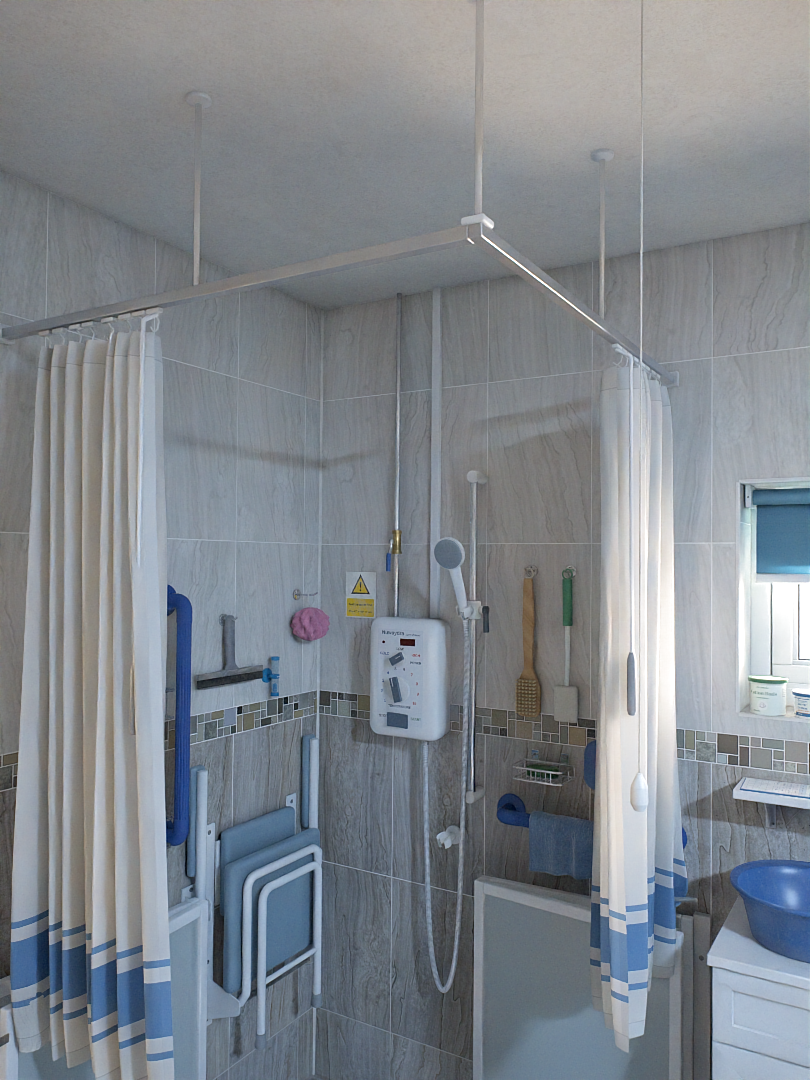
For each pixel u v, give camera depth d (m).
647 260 2.140
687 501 2.075
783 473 1.964
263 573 2.425
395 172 1.723
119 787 1.459
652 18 1.229
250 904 2.177
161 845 1.426
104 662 1.484
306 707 2.596
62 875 1.529
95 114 1.509
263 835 2.346
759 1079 1.637
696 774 2.050
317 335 2.648
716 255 2.053
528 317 2.305
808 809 1.921
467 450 2.393
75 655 1.555
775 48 1.298
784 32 1.259
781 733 1.954
